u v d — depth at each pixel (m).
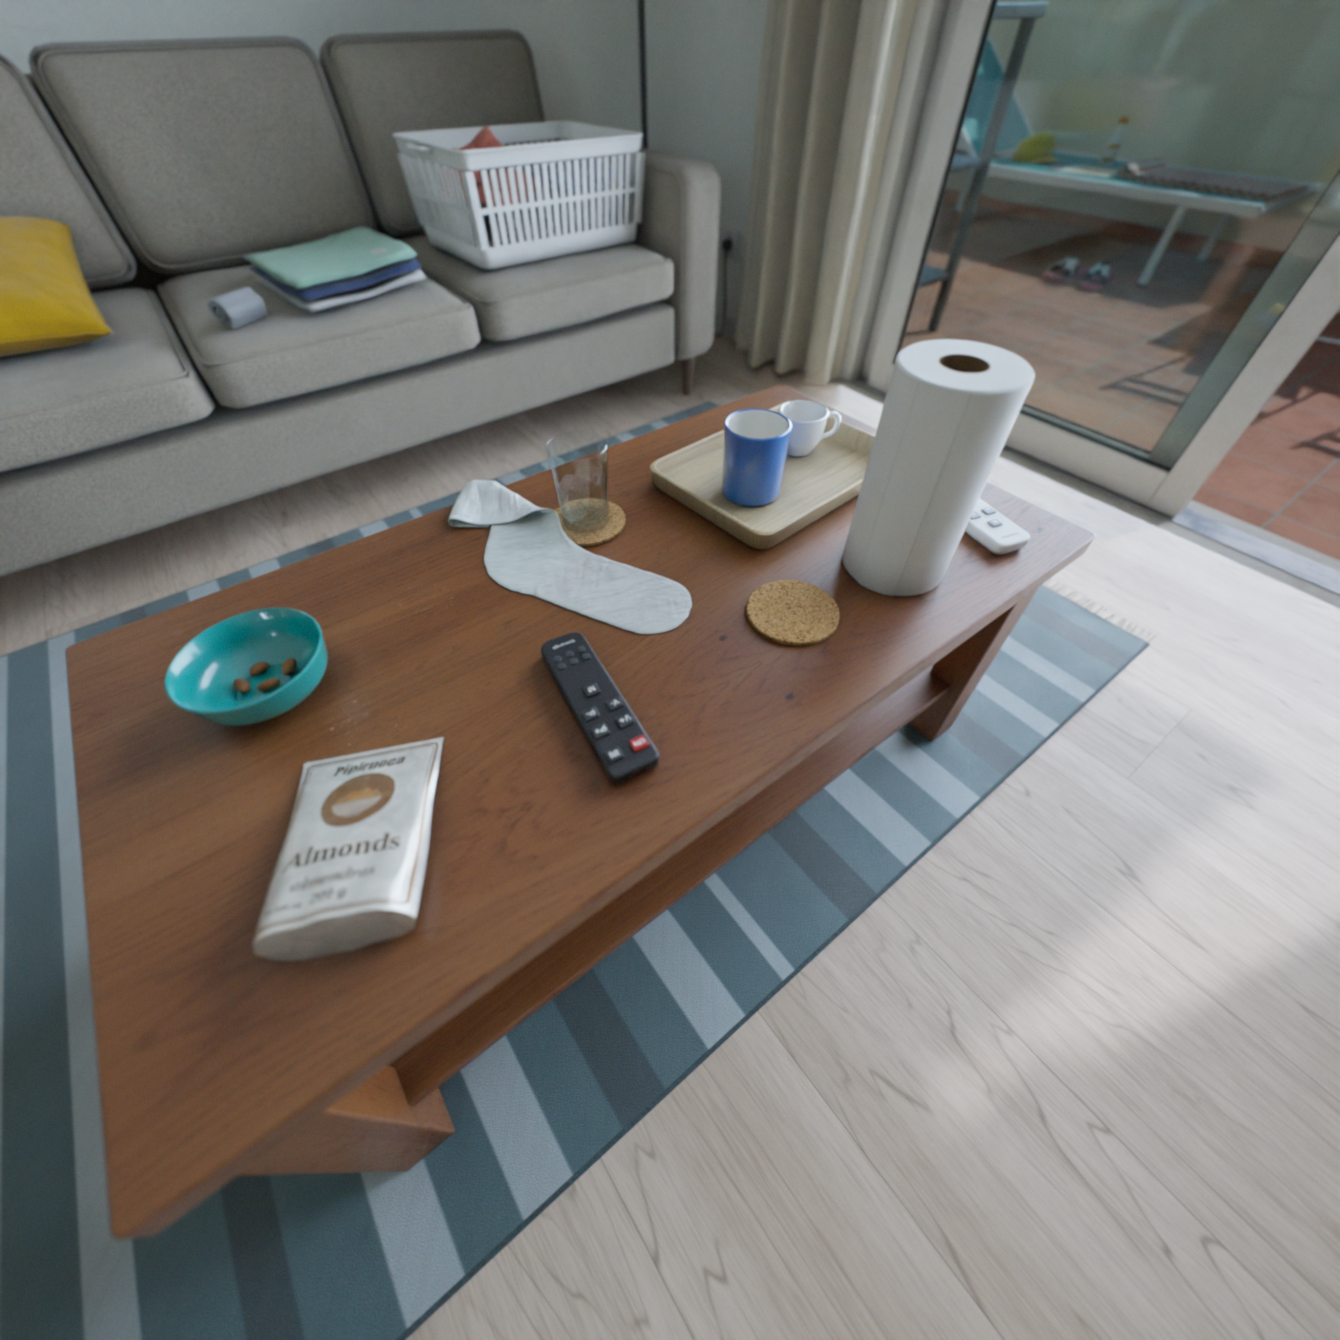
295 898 0.389
